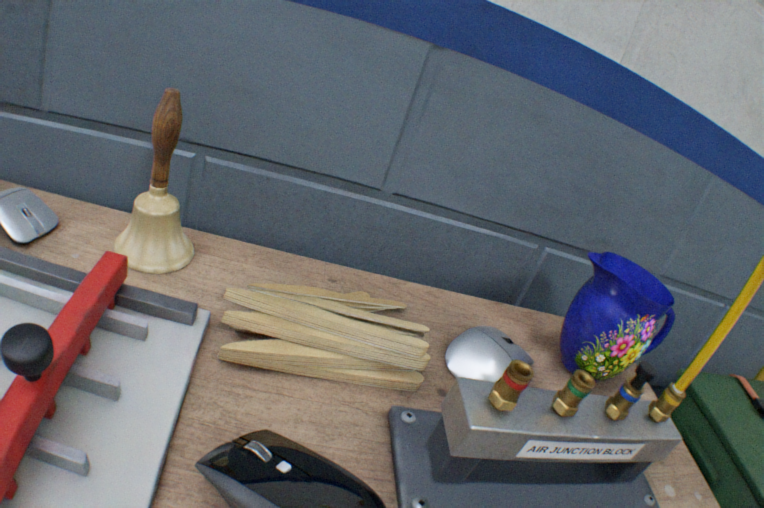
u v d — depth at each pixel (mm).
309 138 456
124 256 324
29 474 187
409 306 480
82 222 416
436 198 498
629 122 459
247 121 443
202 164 466
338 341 349
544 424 270
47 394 211
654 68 427
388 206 500
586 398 305
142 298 326
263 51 408
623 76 432
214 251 453
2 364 235
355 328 352
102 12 369
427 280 551
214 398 302
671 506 319
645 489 320
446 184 490
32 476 187
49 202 423
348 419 326
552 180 493
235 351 319
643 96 444
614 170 489
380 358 355
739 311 249
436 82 434
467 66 427
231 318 337
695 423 521
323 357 344
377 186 487
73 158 443
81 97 410
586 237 533
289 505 212
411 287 514
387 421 336
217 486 216
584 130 464
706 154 481
